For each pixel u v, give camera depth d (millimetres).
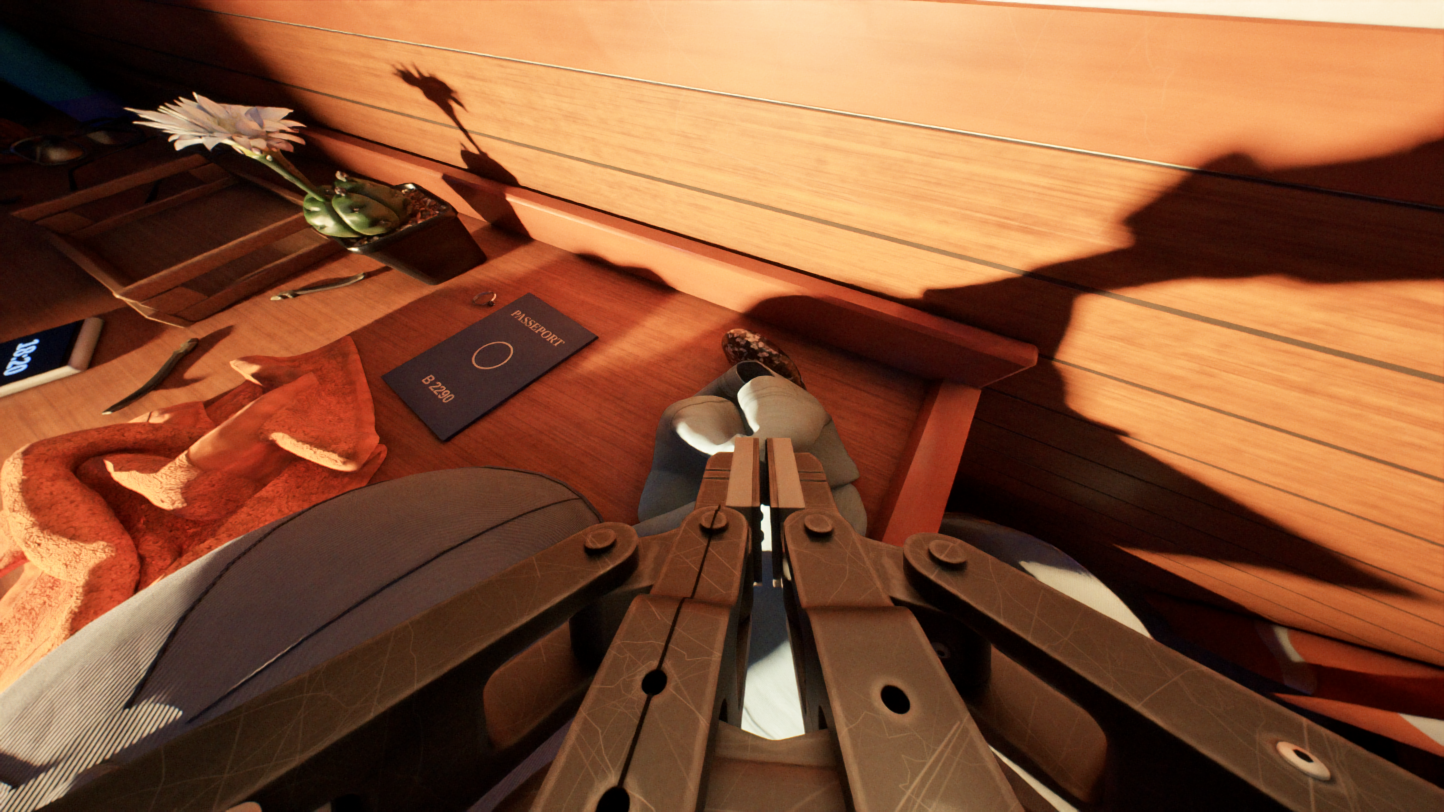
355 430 228
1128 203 126
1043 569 474
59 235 363
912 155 145
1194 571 396
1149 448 241
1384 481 179
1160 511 311
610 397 256
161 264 353
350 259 359
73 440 188
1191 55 91
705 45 143
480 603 51
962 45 109
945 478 201
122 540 180
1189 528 314
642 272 317
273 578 117
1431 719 291
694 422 150
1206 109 98
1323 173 98
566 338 284
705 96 163
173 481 177
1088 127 112
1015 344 200
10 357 281
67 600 187
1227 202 114
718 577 55
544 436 240
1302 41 82
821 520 65
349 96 320
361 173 438
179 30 362
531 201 302
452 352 279
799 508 72
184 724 92
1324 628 371
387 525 136
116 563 174
